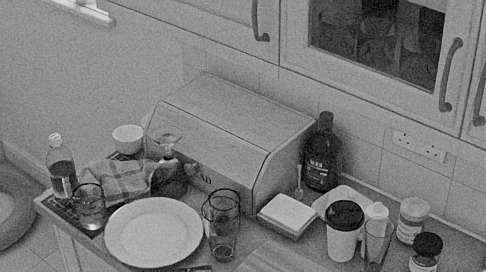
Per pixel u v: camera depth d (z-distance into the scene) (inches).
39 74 108.59
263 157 66.18
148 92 90.71
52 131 115.20
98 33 91.73
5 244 111.89
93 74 97.55
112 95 96.89
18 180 121.41
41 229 118.11
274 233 67.05
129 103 94.99
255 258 63.53
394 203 70.31
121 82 93.77
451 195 65.75
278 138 68.20
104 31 90.58
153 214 69.00
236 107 72.59
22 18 103.79
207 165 69.15
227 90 75.24
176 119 71.88
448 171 64.60
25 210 116.01
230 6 55.32
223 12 56.18
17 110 120.94
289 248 64.53
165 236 66.52
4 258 112.10
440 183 65.95
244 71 76.27
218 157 68.66
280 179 69.11
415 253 62.94
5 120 126.91
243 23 55.33
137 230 67.16
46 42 102.21
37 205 70.61
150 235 66.62
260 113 71.68
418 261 60.43
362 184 72.75
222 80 76.90
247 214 68.73
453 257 63.94
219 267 63.47
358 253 64.73
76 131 109.30
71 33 96.24
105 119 101.38
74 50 97.88
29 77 111.50
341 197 67.28
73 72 101.03
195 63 81.04
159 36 83.46
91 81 98.83
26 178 129.43
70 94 104.81
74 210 69.54
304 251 65.06
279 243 65.10
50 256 112.85
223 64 77.94
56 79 105.55
